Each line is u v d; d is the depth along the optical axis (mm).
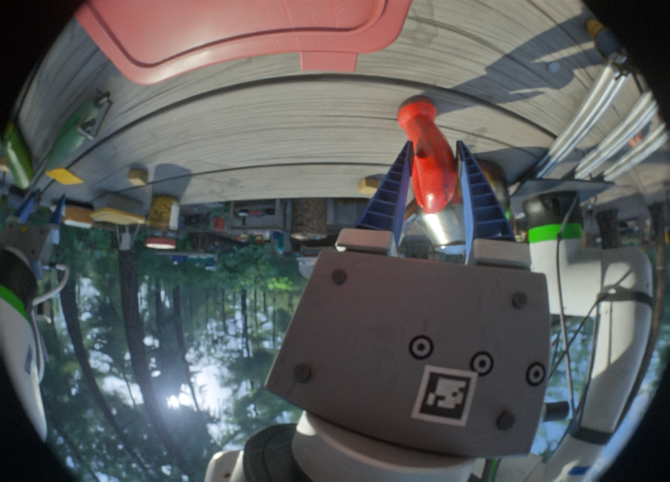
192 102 141
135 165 220
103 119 79
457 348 52
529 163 221
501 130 170
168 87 109
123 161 197
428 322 60
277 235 2500
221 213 2666
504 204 234
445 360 51
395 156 272
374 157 279
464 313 57
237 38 56
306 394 59
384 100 163
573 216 220
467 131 190
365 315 70
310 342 70
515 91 107
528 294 50
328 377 60
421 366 53
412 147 142
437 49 95
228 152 247
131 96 97
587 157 134
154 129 159
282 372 66
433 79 127
